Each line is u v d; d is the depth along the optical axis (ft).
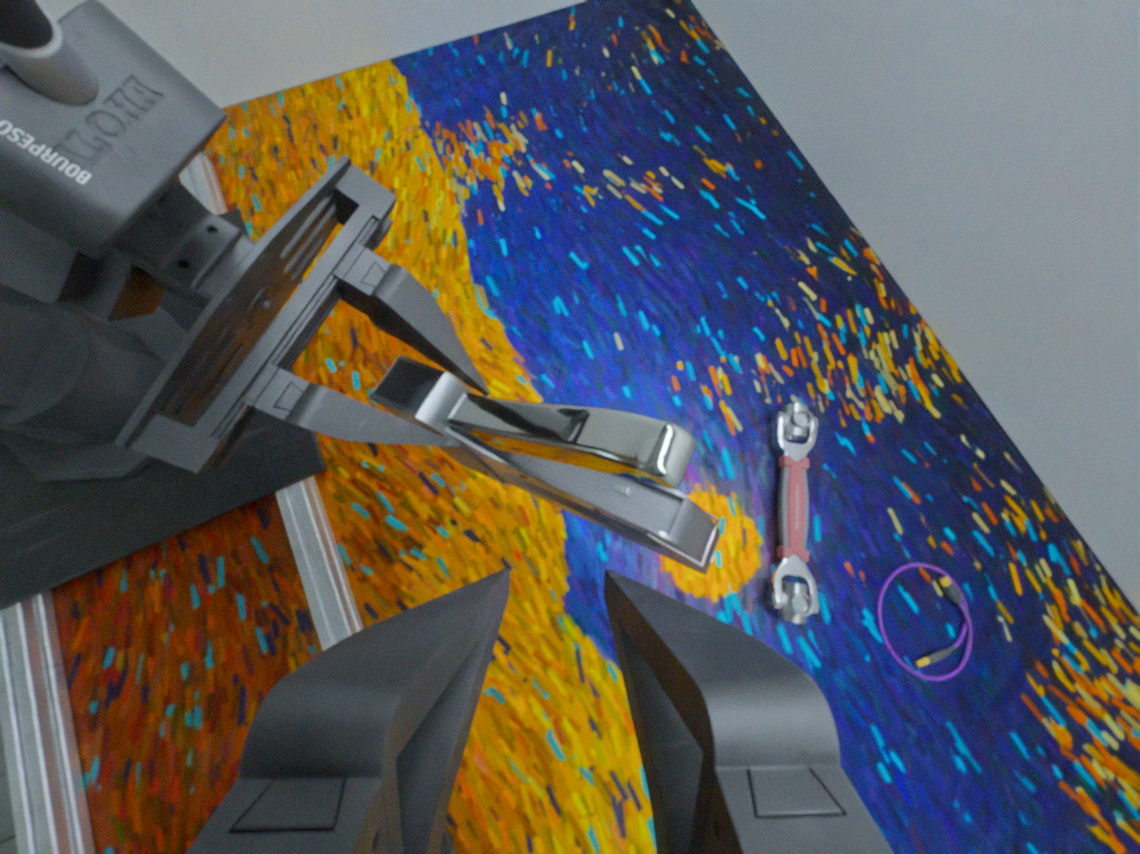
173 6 1.670
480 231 1.910
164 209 0.443
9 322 1.213
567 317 1.818
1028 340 1.557
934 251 1.726
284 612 1.482
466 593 0.350
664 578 1.563
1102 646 1.565
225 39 1.819
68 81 0.263
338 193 0.628
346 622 1.396
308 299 0.594
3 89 0.256
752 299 1.878
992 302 1.612
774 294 1.889
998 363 1.682
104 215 0.296
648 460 0.433
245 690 1.418
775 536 1.618
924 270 1.795
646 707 0.318
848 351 1.832
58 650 1.414
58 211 0.286
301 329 0.596
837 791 0.187
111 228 0.301
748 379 1.779
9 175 0.267
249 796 0.176
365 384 1.705
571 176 2.008
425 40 2.143
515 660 1.474
